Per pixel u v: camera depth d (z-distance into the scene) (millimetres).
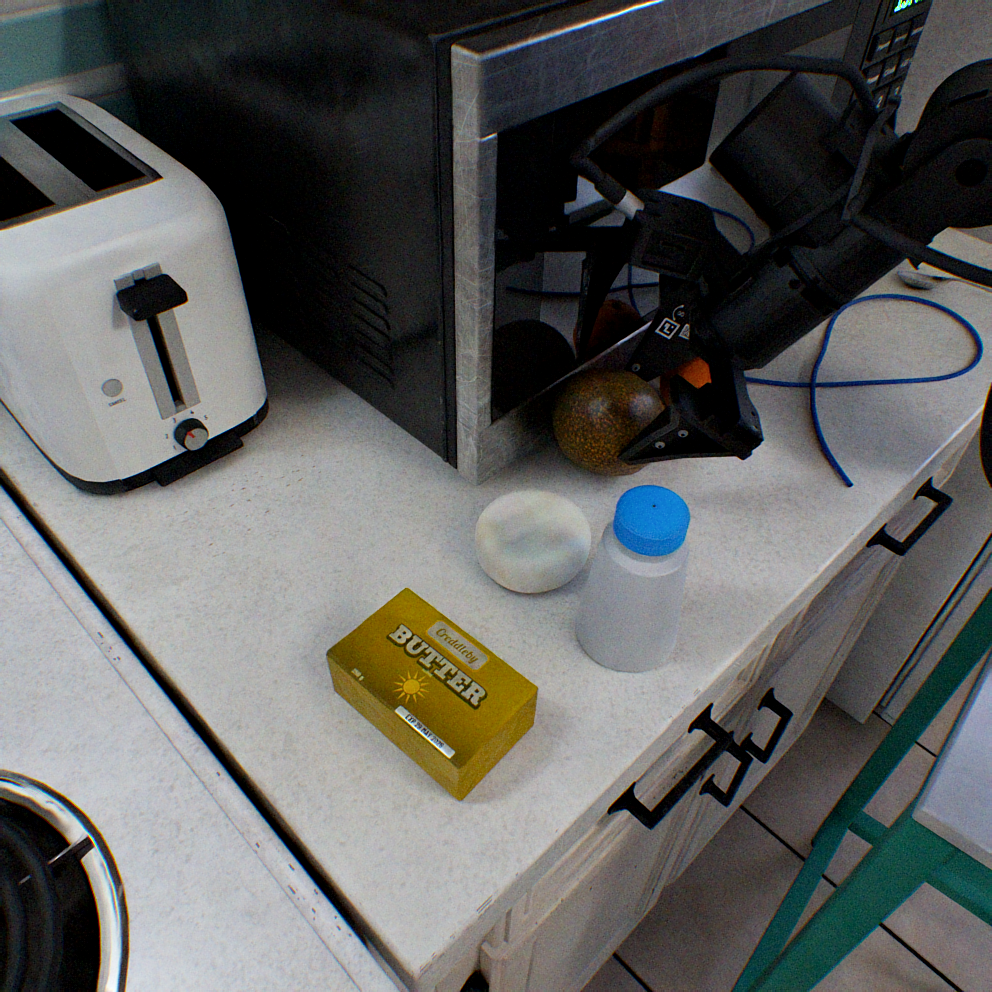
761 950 1110
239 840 424
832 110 435
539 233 478
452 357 519
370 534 564
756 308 482
